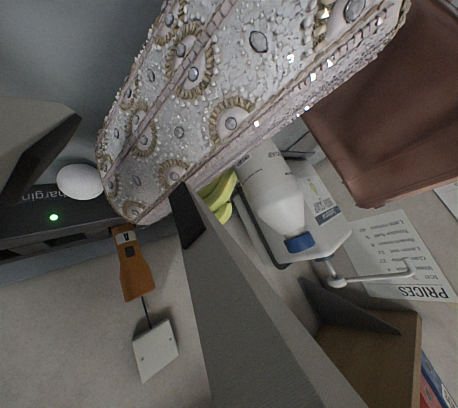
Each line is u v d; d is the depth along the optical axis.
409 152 0.151
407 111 0.145
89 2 0.091
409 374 0.370
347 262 0.646
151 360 0.333
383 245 0.549
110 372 0.320
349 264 0.642
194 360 0.395
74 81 0.119
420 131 0.142
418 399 0.339
